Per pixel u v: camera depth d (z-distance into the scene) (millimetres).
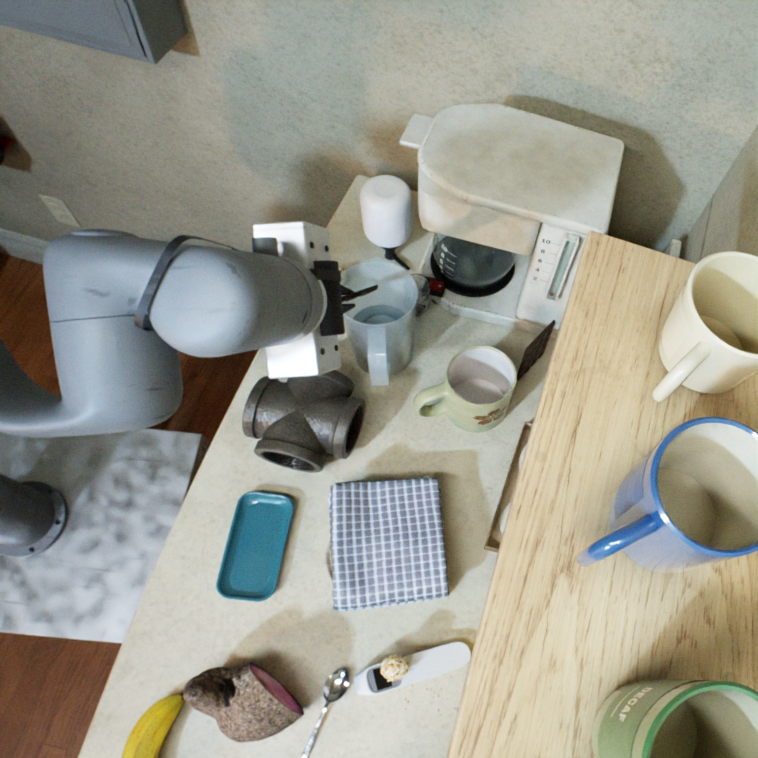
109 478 881
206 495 780
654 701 279
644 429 440
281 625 746
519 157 798
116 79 974
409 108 989
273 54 909
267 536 781
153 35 800
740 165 957
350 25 852
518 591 365
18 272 1576
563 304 952
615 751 288
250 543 770
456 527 875
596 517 401
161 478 910
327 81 952
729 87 880
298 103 1000
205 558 748
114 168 1204
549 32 835
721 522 411
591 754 338
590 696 352
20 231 1484
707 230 1039
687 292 400
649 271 502
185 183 1229
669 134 975
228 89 982
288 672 726
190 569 736
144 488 894
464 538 872
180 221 1360
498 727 329
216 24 862
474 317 1013
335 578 729
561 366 440
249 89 979
